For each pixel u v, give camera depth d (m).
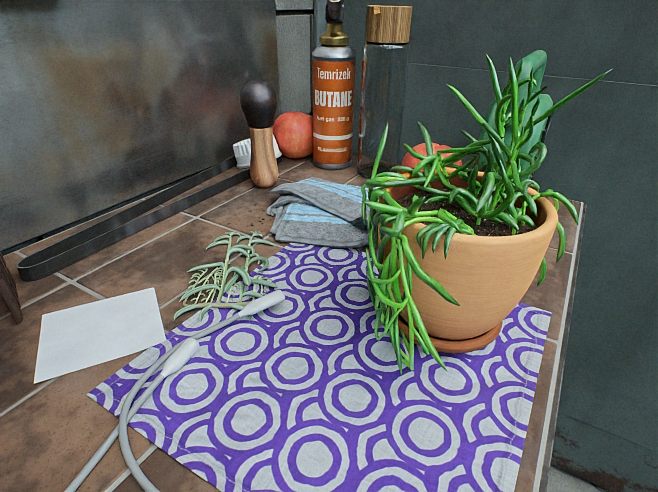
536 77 0.570
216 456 0.254
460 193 0.287
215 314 0.367
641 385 0.836
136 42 0.517
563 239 0.305
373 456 0.255
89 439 0.264
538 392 0.303
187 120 0.618
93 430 0.270
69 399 0.290
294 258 0.448
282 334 0.347
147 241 0.480
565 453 1.010
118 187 0.551
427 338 0.248
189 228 0.506
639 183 0.687
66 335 0.342
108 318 0.361
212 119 0.660
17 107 0.427
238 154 0.657
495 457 0.258
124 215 0.510
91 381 0.304
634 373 0.832
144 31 0.522
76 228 0.502
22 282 0.406
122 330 0.348
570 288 0.422
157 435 0.266
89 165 0.509
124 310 0.370
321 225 0.482
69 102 0.469
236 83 0.683
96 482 0.241
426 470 0.247
